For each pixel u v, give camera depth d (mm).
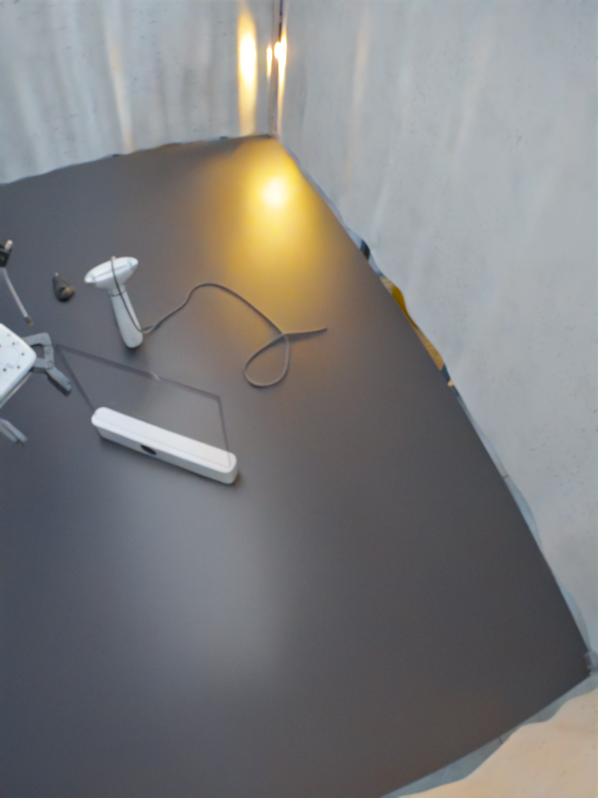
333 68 930
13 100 1013
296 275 998
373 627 595
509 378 683
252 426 768
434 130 686
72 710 488
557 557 636
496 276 652
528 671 559
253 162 1314
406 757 490
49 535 627
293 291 966
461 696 540
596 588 570
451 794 425
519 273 595
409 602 618
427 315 891
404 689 546
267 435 761
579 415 558
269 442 753
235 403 792
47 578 590
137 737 481
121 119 1224
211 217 1115
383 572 642
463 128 600
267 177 1259
